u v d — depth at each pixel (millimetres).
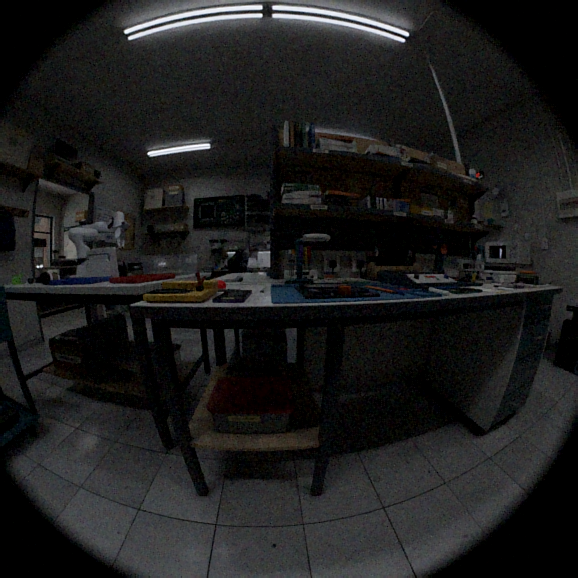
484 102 1234
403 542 282
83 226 1352
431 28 692
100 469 495
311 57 1307
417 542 265
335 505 478
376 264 984
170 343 469
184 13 722
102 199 2591
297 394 773
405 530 321
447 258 1053
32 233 1398
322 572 244
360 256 1023
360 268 1010
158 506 425
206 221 3908
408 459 617
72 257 3828
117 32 699
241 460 707
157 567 210
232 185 3910
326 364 488
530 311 496
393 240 1082
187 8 695
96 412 826
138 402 1011
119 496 412
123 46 860
